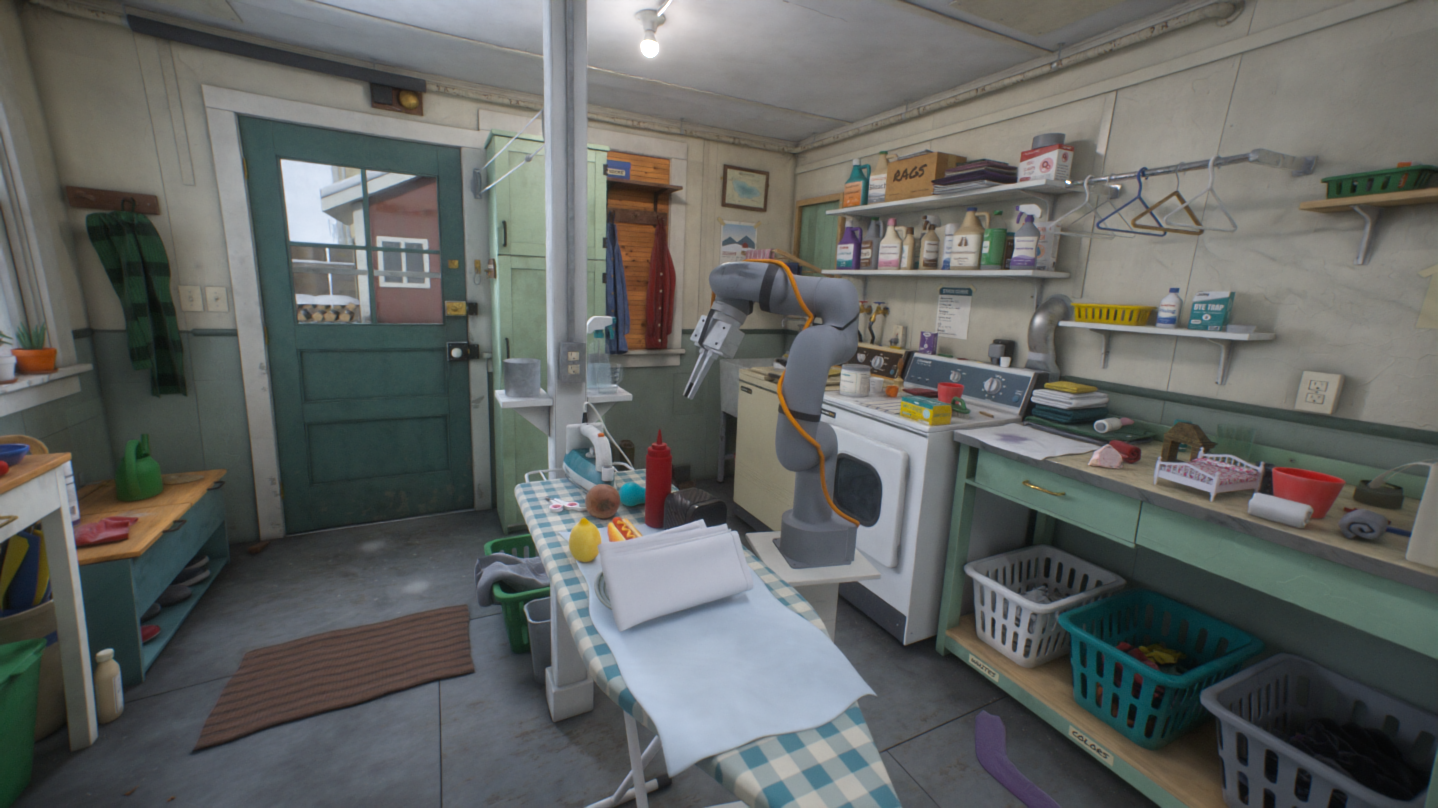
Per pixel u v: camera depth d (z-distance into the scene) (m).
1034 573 2.414
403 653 2.086
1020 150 2.479
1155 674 1.579
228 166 2.602
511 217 2.785
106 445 2.581
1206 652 1.878
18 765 1.559
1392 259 1.595
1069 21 2.054
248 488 2.860
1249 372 1.840
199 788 1.576
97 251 2.419
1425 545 1.170
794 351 1.008
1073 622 1.840
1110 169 2.166
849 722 0.688
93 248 2.485
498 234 2.767
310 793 1.552
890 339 3.128
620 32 2.282
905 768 1.685
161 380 2.641
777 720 0.684
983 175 2.322
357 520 3.105
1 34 2.212
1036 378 2.287
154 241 2.485
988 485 1.987
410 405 3.122
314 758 1.656
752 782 0.602
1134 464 1.748
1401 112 1.583
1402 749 1.559
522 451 3.014
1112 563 2.222
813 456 1.039
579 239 1.579
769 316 4.079
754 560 1.082
